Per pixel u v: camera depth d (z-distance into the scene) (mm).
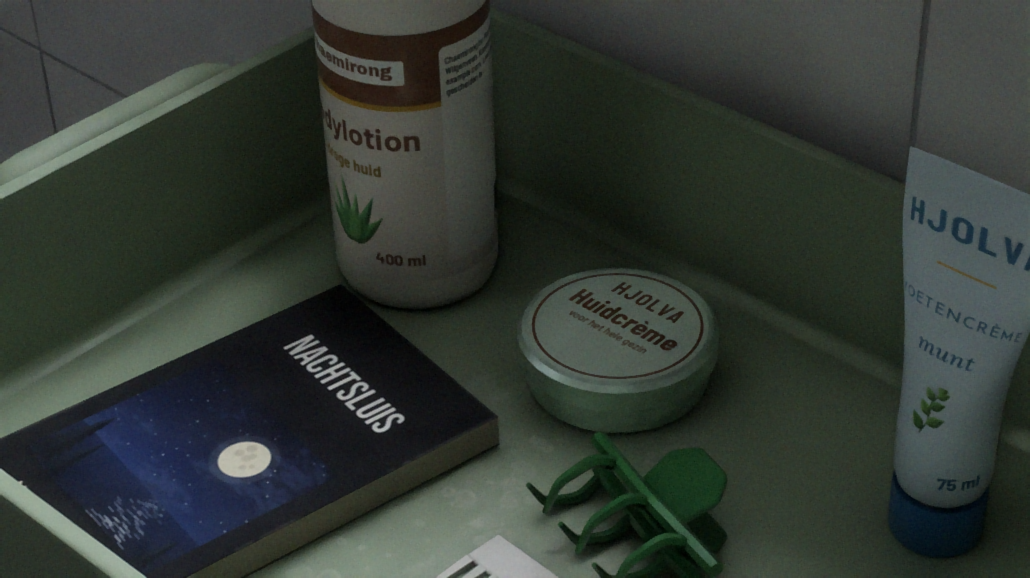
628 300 783
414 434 741
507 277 841
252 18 1031
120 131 791
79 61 1177
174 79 823
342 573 704
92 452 738
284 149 861
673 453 708
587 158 854
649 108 815
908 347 671
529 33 846
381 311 825
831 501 727
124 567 596
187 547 696
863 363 788
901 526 703
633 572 692
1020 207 620
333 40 754
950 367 658
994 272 638
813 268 790
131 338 814
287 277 845
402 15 737
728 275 825
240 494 717
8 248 768
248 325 819
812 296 797
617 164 843
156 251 826
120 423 750
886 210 751
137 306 827
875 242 761
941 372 660
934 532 694
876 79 758
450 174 784
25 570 654
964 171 628
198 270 846
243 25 1039
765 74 797
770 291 812
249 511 710
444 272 810
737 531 716
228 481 723
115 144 789
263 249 862
